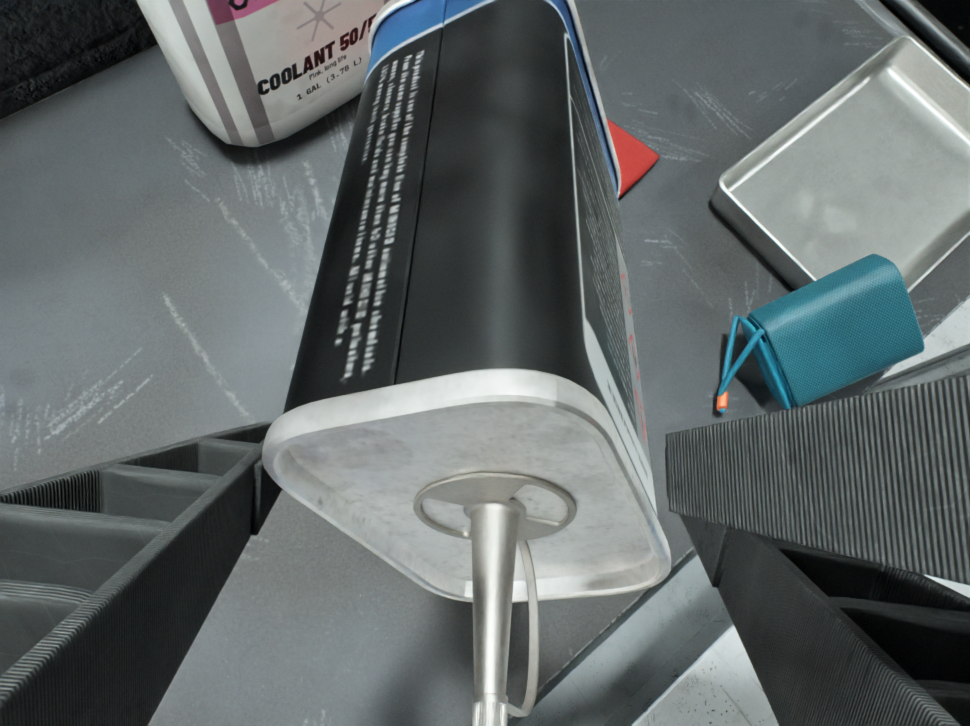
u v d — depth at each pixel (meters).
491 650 0.093
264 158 0.557
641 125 0.605
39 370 0.487
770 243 0.549
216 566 0.081
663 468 0.512
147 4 0.430
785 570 0.079
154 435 0.482
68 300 0.505
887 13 0.729
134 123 0.554
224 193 0.544
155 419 0.485
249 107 0.507
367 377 0.084
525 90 0.111
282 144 0.562
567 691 1.055
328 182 0.556
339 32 0.502
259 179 0.550
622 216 0.575
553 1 0.134
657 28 0.640
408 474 0.098
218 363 0.502
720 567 0.096
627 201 0.580
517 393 0.074
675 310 0.553
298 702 0.440
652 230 0.574
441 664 0.456
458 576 0.135
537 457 0.093
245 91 0.491
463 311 0.085
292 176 0.554
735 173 0.576
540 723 1.038
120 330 0.502
